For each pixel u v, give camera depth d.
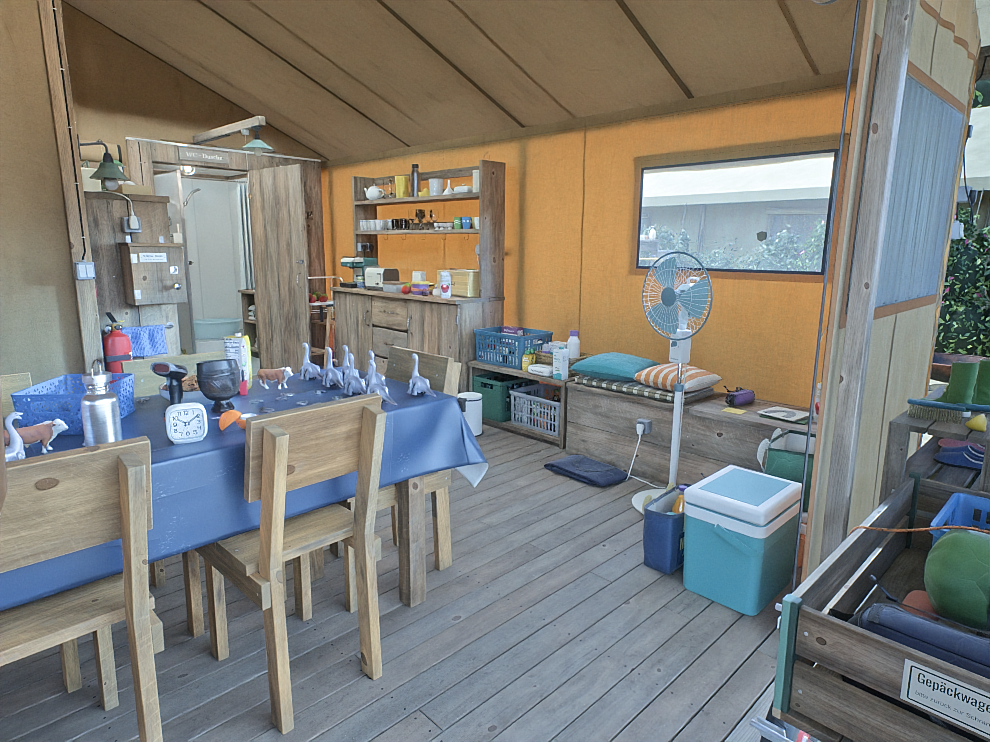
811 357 3.267
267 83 4.964
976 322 6.262
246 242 7.283
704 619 2.181
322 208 6.396
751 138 3.343
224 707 1.758
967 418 2.188
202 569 2.487
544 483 3.397
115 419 1.442
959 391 2.177
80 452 1.262
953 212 2.781
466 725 1.694
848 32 2.756
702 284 2.756
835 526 1.911
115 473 1.315
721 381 3.627
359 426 1.729
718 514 2.222
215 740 1.644
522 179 4.528
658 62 3.330
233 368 1.899
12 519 1.211
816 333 3.234
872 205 1.735
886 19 1.663
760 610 2.225
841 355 1.948
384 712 1.739
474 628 2.115
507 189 4.650
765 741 1.433
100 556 1.416
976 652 1.173
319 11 3.758
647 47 3.238
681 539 2.463
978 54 2.654
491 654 1.983
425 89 4.315
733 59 3.131
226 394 1.893
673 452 3.040
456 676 1.883
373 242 5.781
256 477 1.546
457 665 1.931
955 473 2.277
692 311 2.786
